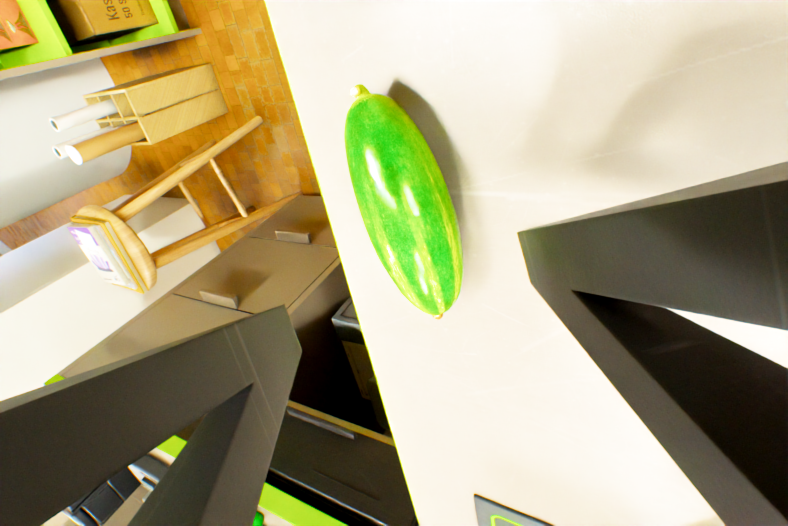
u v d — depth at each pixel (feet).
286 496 2.010
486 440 0.855
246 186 5.805
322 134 0.638
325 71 0.578
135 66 5.576
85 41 4.312
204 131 5.612
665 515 0.724
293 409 2.381
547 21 0.426
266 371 0.228
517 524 0.953
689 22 0.375
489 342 0.704
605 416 0.669
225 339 0.203
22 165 5.312
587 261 0.170
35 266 5.518
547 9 0.420
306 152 4.952
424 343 0.786
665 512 0.720
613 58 0.416
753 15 0.354
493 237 0.591
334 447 2.178
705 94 0.397
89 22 3.959
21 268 5.553
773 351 0.493
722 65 0.380
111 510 2.931
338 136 0.626
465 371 0.773
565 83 0.447
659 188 0.458
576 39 0.422
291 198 5.224
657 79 0.408
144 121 4.323
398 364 0.860
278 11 0.563
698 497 0.667
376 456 2.090
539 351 0.663
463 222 0.602
